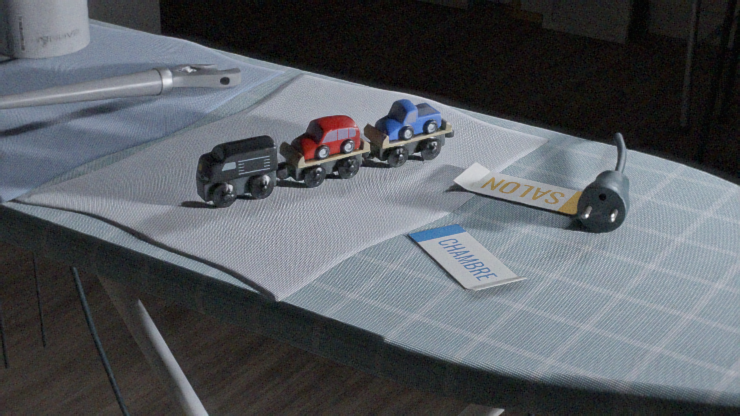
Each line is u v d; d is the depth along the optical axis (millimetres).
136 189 1156
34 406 2410
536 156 1211
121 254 1065
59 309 2694
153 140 1244
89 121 1281
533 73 3762
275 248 1066
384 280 1023
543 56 3874
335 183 1165
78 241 1085
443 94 3636
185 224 1101
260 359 2537
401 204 1130
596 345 945
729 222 1101
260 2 4290
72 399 2428
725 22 3139
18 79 1372
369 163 1199
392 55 3886
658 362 926
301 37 4016
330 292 1008
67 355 2551
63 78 1374
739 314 979
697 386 901
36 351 2564
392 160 1181
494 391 920
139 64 1406
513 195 1141
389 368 949
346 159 1162
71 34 1427
